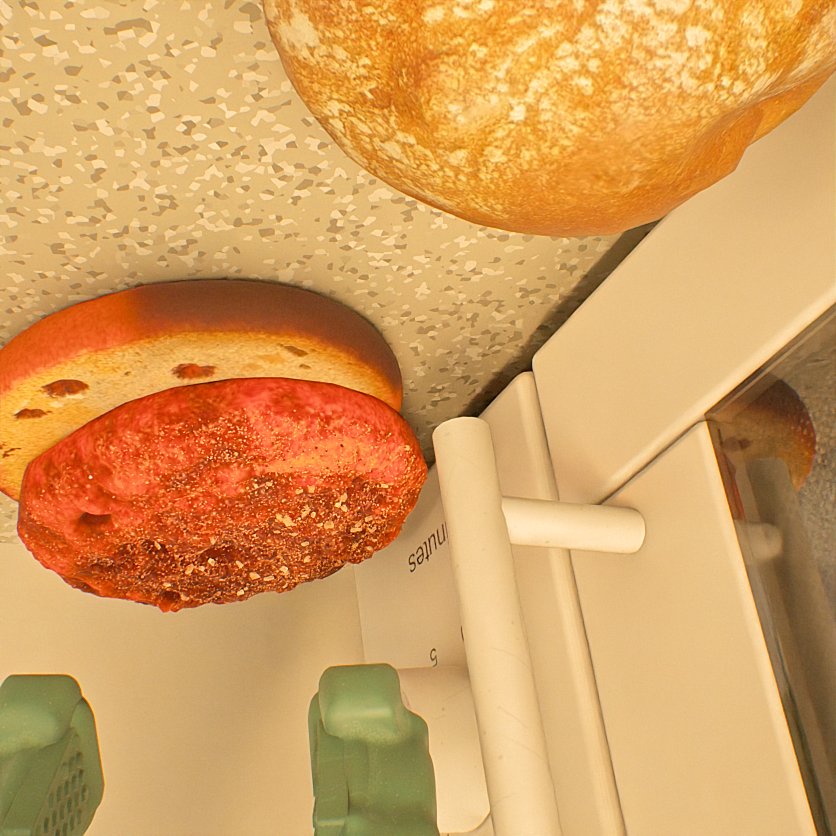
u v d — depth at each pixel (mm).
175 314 315
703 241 291
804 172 265
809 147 265
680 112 203
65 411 337
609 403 314
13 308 328
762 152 277
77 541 355
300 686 623
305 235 319
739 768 261
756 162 279
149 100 276
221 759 590
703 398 285
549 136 206
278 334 321
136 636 601
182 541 357
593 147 207
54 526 352
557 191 216
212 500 342
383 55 204
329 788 256
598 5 191
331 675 276
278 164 297
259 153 293
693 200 296
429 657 376
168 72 270
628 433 306
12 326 334
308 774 603
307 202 309
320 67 216
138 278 325
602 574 309
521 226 235
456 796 330
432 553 381
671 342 296
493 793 253
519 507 284
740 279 279
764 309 271
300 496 347
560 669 319
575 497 322
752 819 257
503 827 249
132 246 314
